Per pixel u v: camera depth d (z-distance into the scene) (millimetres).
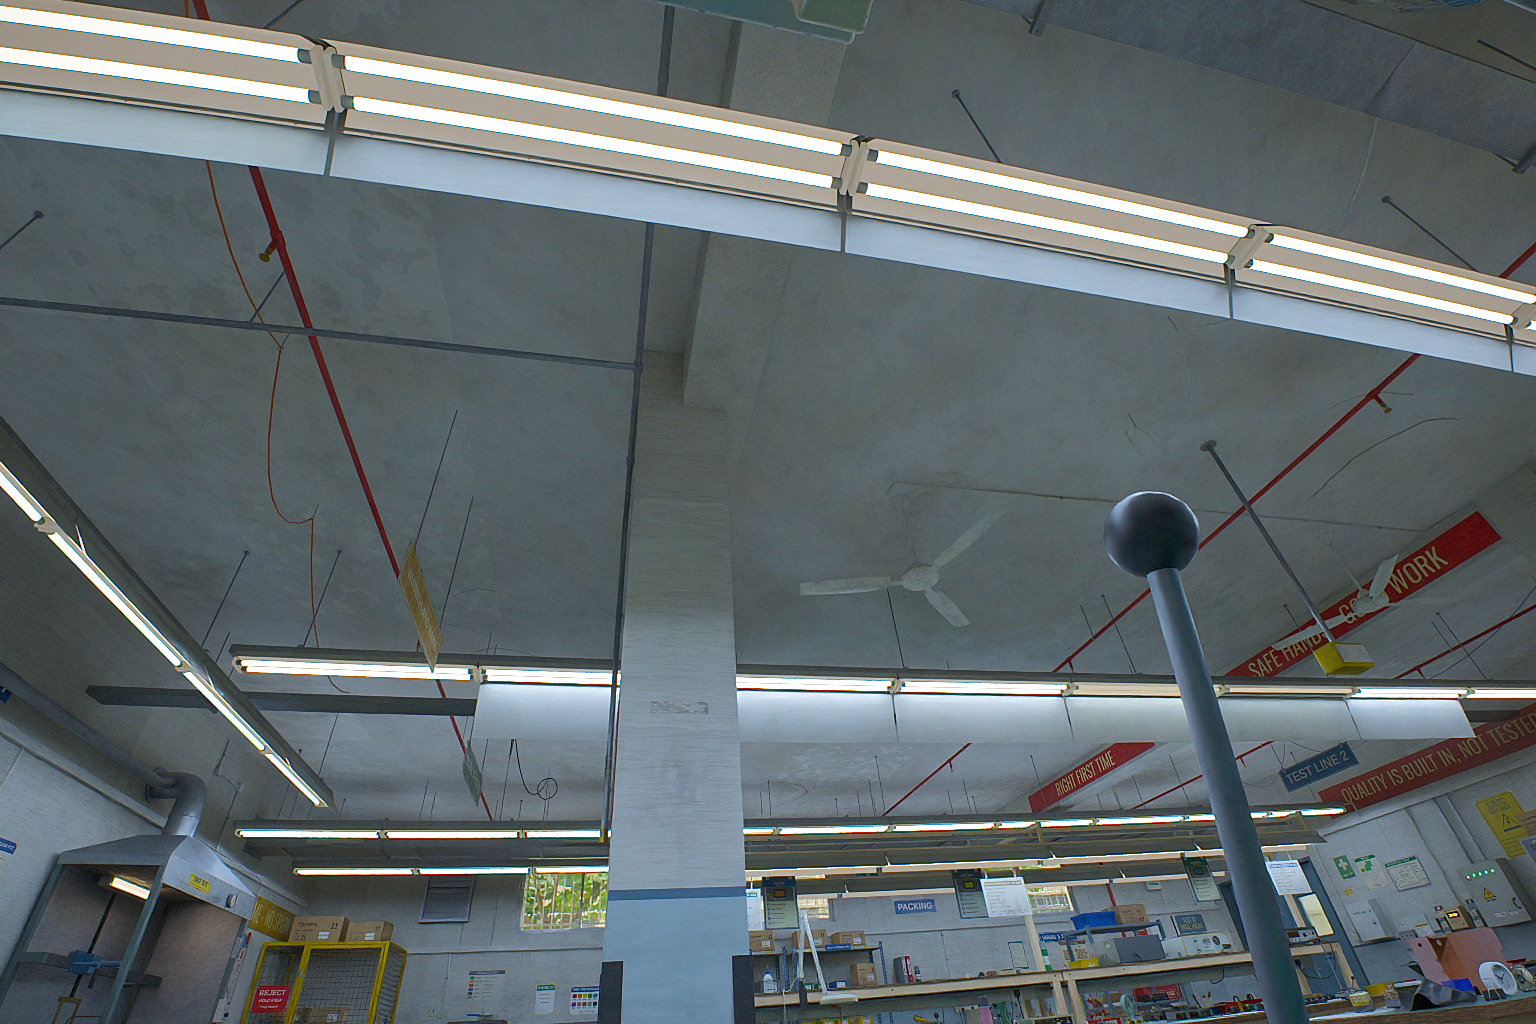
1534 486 4169
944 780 8613
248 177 2378
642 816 1860
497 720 3774
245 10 1993
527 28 2098
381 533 3525
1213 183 2643
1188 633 237
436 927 8224
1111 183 2623
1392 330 2180
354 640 4946
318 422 3299
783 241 1757
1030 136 2464
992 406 3529
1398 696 5180
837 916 9233
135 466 3436
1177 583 245
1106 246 1969
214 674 3683
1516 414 3844
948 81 2303
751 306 2555
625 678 2101
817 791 8595
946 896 9678
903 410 3510
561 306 2895
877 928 9236
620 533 4157
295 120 1534
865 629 5321
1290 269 2058
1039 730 4439
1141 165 2572
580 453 3596
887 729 4227
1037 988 4467
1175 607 241
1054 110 2397
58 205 2388
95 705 4489
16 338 2798
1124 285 1967
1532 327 2289
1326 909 8892
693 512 2565
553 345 3049
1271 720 4862
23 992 3889
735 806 1928
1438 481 4315
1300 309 2103
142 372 2989
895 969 8952
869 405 3467
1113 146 2509
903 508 4026
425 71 1498
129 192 2378
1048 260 1921
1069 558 4723
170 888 4928
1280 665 5846
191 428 3267
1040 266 1913
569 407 3341
